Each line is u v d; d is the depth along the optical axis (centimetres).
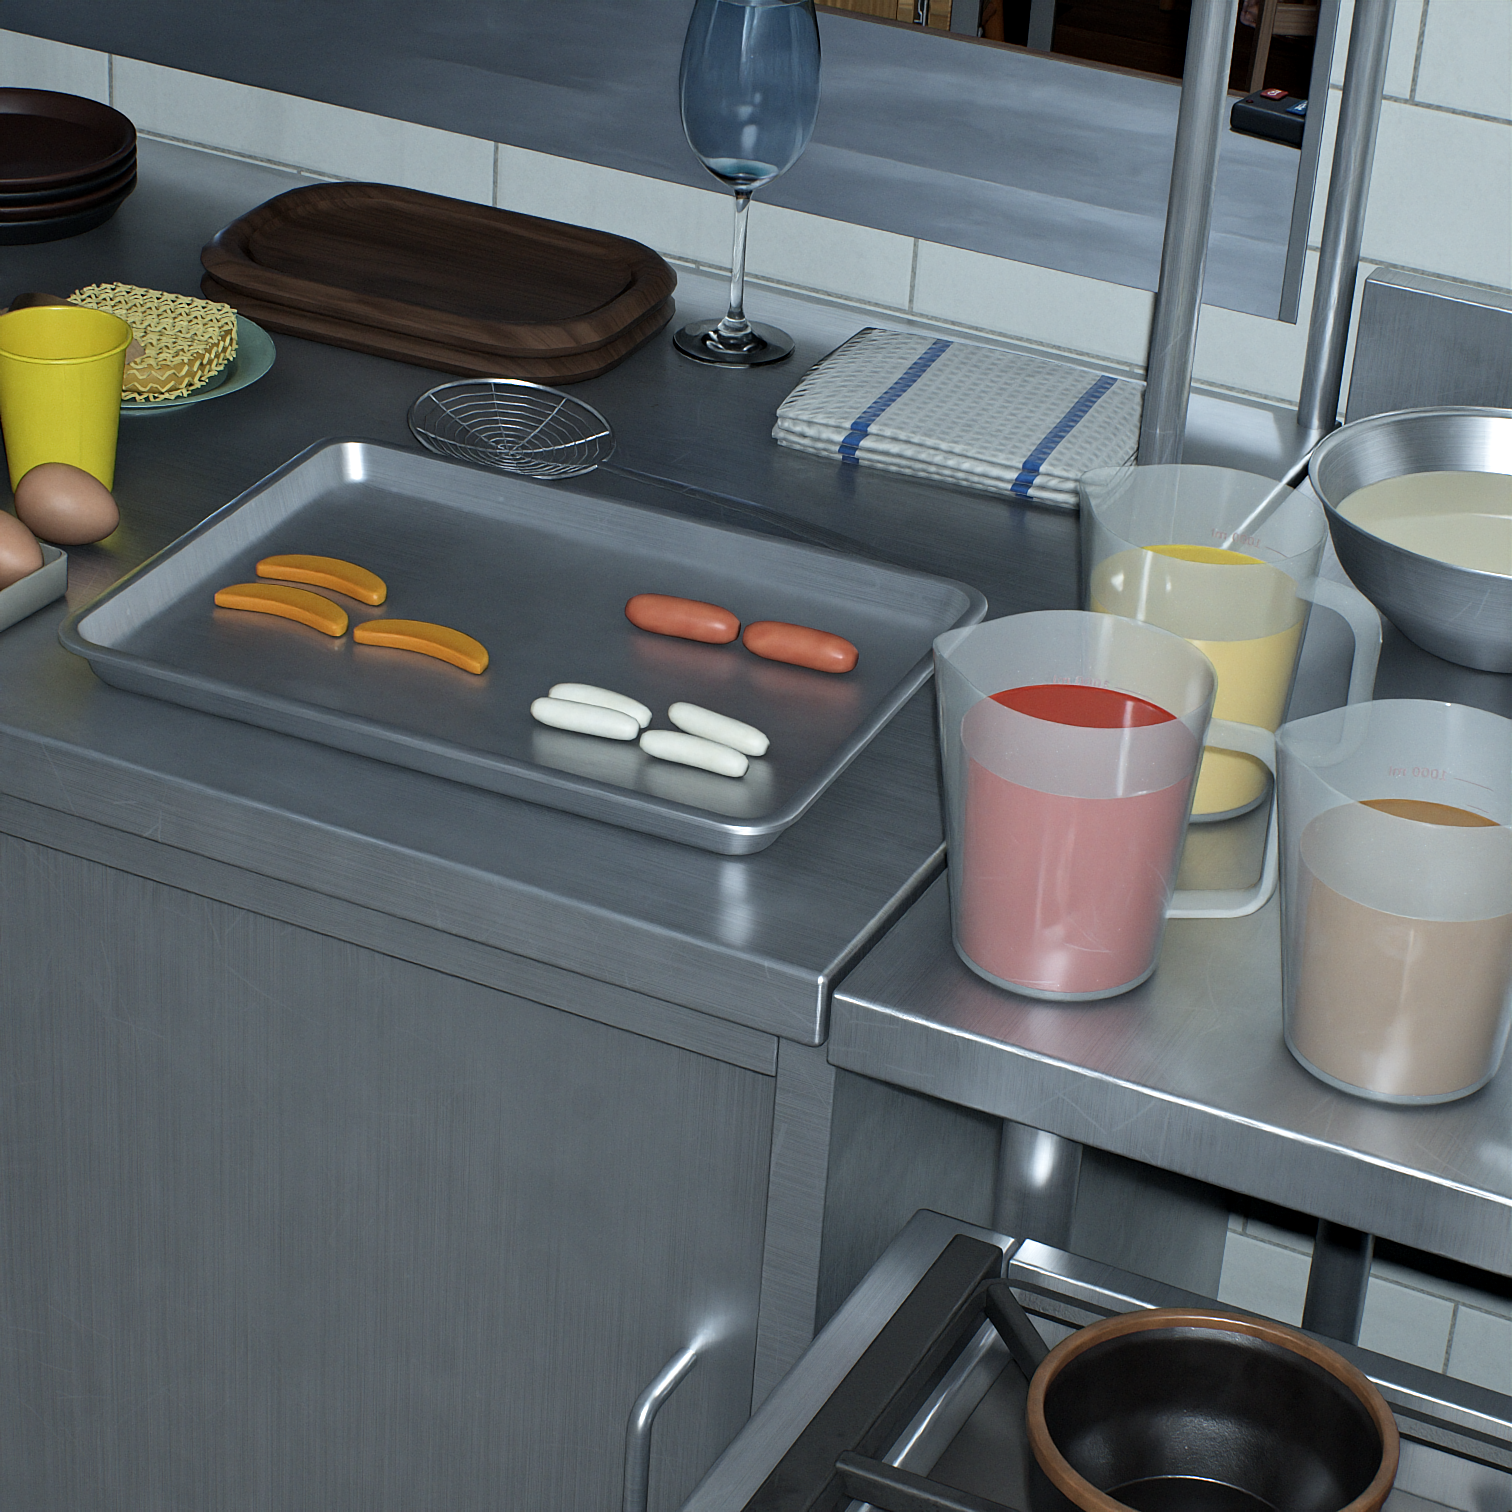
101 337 212.4
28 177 241.0
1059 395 227.9
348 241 240.9
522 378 228.7
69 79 265.0
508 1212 195.1
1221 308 234.1
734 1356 192.4
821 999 173.8
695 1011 179.7
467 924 181.0
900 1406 160.1
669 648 199.8
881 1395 159.8
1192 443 228.3
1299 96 568.8
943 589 203.1
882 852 183.4
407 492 213.8
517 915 179.4
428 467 213.1
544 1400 199.4
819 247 244.6
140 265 242.7
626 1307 194.2
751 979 174.9
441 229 243.7
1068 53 579.8
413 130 254.4
